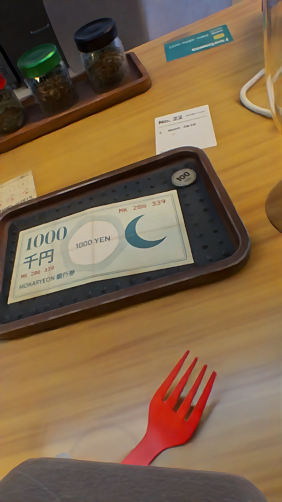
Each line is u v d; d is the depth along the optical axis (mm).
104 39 355
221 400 176
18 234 300
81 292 240
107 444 181
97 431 186
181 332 205
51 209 307
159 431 173
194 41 425
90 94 416
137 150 328
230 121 310
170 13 1419
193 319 208
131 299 218
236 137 295
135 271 231
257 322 195
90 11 1487
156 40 463
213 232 236
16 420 204
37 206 308
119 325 221
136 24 1373
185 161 289
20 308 249
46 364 220
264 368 179
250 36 391
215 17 449
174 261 228
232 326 198
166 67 409
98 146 353
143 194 281
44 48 378
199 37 427
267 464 155
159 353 201
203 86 359
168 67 408
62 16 1633
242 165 272
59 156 365
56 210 302
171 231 244
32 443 193
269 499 148
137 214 263
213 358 190
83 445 184
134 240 248
